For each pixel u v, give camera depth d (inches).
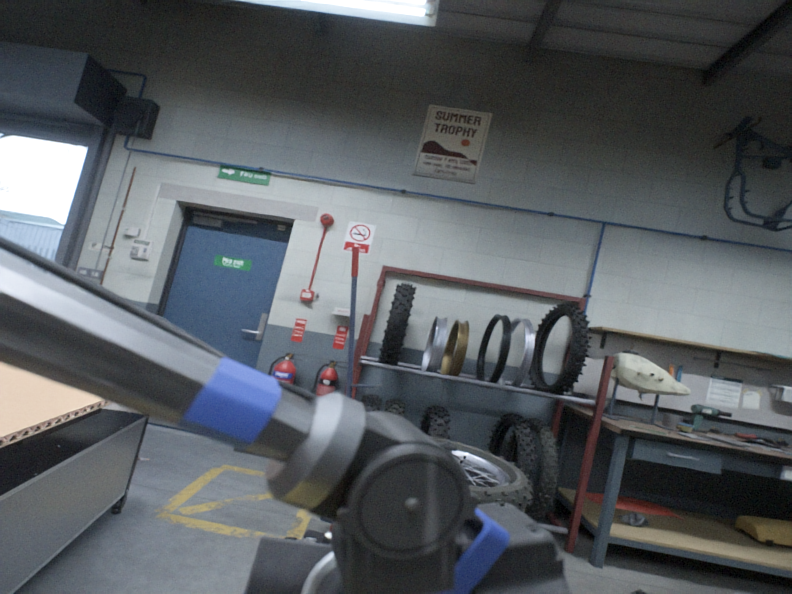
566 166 115.42
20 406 42.67
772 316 110.29
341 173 117.80
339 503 6.19
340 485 6.19
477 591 6.85
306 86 120.11
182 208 123.19
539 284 113.31
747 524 94.04
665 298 111.72
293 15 121.88
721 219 112.68
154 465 95.01
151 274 117.80
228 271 125.14
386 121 118.40
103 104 115.06
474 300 113.69
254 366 122.71
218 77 121.38
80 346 5.20
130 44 123.23
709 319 110.87
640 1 98.23
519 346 112.30
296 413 6.12
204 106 120.89
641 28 105.81
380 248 115.77
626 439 84.15
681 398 108.34
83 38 123.97
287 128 119.40
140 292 117.54
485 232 114.95
